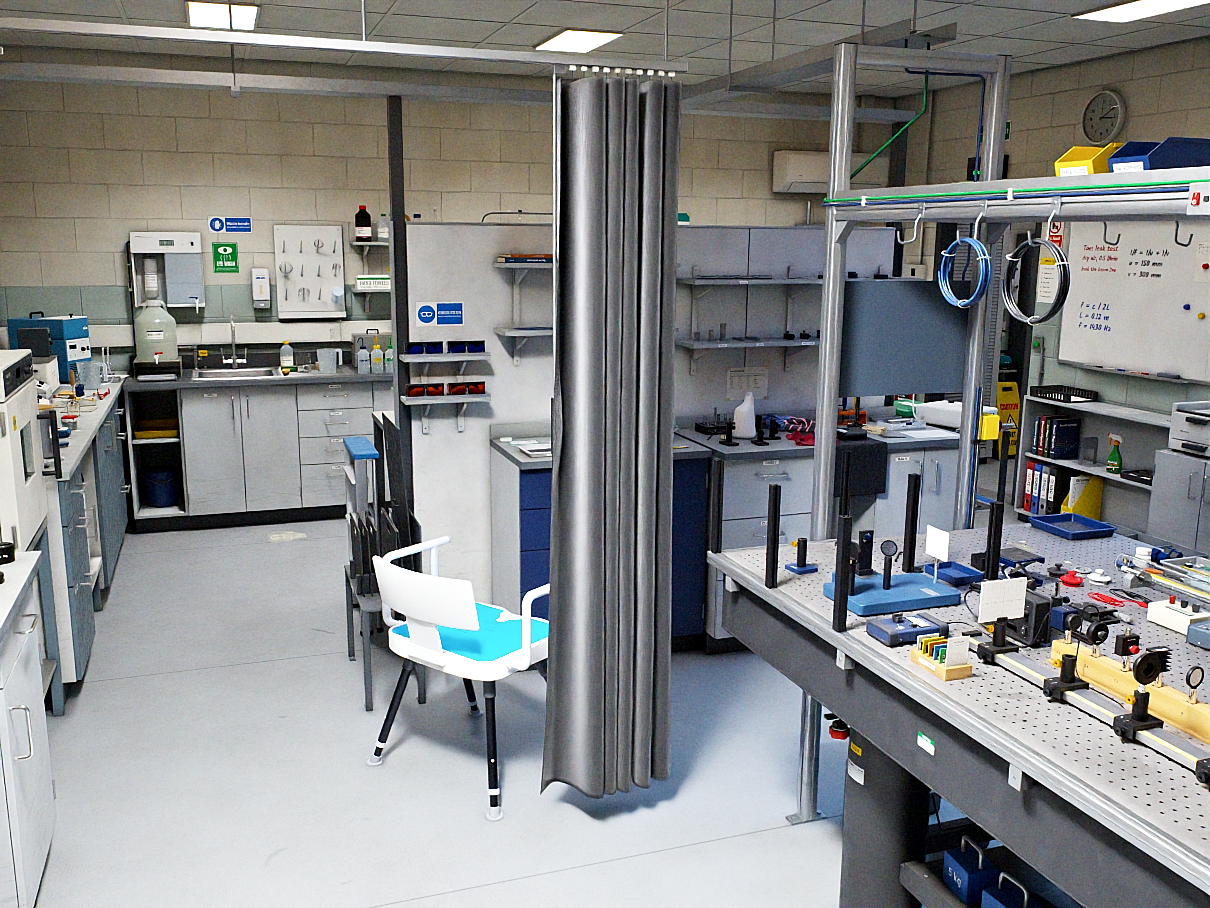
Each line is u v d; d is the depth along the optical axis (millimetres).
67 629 3963
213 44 6086
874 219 2732
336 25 5520
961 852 2498
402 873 2994
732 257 4793
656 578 3176
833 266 2934
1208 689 2071
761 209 7961
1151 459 6082
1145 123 6005
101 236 6523
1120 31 5500
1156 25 5339
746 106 4651
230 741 3762
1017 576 2740
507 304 4489
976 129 7323
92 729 3844
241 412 6353
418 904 2856
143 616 4980
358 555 4100
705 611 4563
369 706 4008
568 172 2956
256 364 6946
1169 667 2176
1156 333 5998
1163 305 5942
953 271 7857
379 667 4417
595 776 3180
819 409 3037
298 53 6387
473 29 5596
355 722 3917
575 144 2922
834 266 2935
